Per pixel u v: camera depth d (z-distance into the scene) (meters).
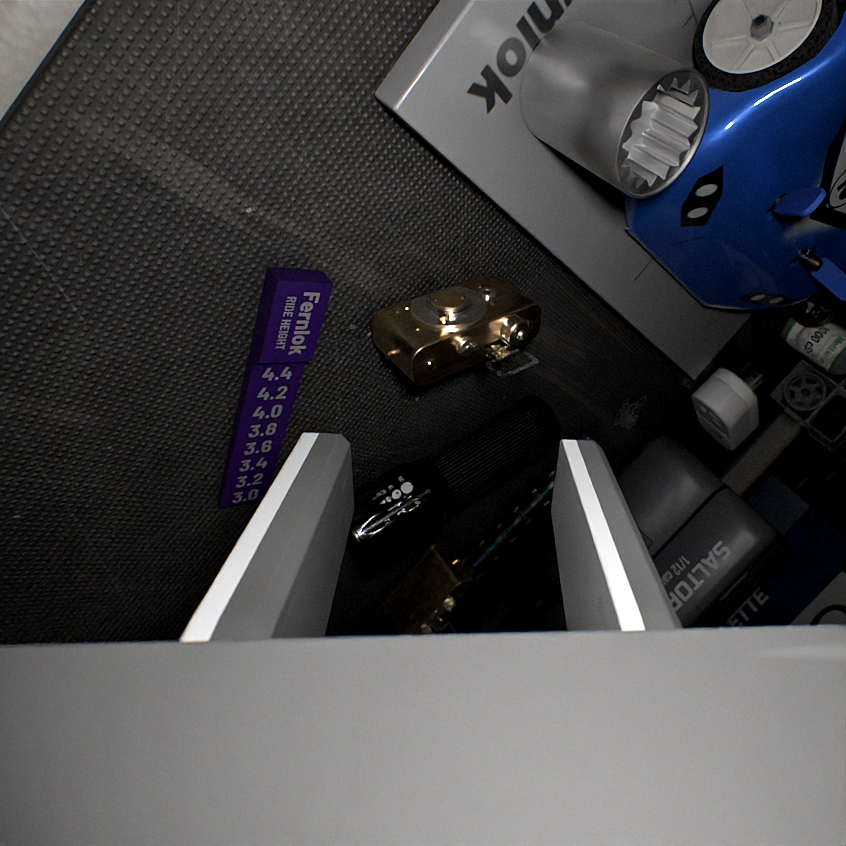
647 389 0.379
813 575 0.778
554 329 0.269
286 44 0.132
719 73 0.181
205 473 0.192
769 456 0.819
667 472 0.421
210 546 0.214
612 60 0.145
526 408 0.273
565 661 0.055
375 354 0.208
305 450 0.106
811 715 0.053
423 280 0.200
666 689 0.053
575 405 0.329
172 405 0.169
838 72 0.167
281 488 0.094
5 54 0.108
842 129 0.198
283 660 0.052
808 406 0.569
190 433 0.179
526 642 0.056
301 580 0.081
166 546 0.201
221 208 0.144
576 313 0.273
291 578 0.077
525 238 0.220
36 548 0.169
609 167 0.149
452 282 0.210
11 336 0.132
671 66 0.139
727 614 0.531
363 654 0.053
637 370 0.352
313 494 0.093
